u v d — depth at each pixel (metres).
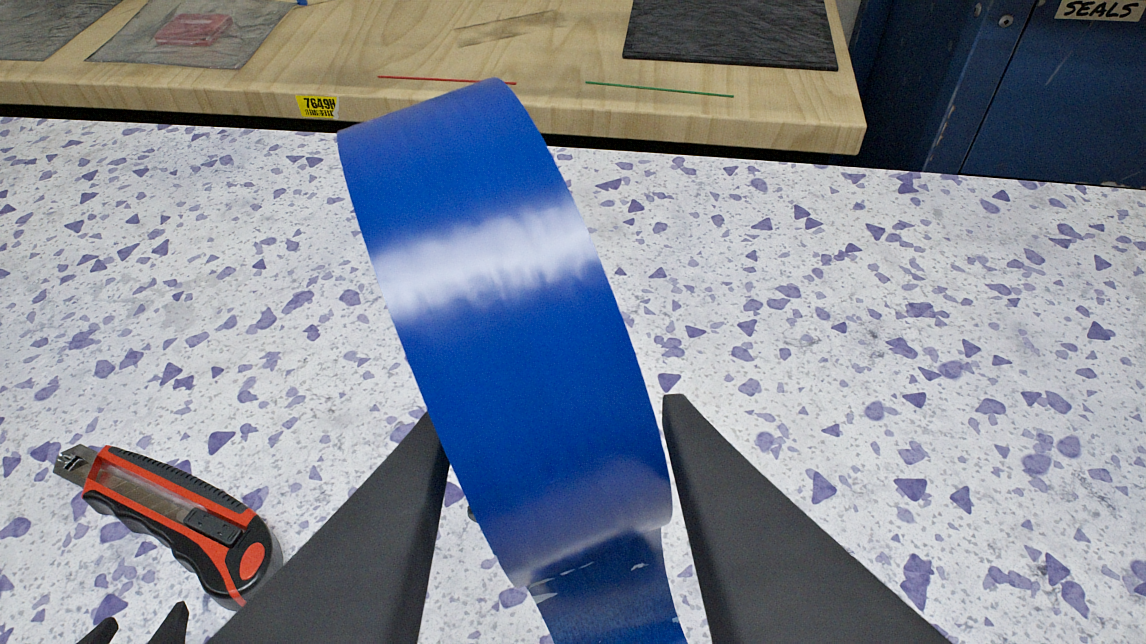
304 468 0.444
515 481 0.103
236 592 0.367
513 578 0.117
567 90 0.709
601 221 0.598
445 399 0.097
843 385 0.475
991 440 0.442
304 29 0.825
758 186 0.624
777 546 0.091
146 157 0.687
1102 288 0.528
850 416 0.458
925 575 0.385
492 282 0.099
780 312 0.521
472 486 0.101
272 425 0.467
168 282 0.564
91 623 0.380
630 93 0.702
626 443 0.105
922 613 0.371
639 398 0.103
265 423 0.468
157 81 0.754
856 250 0.564
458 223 0.101
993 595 0.376
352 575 0.089
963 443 0.441
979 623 0.367
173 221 0.617
